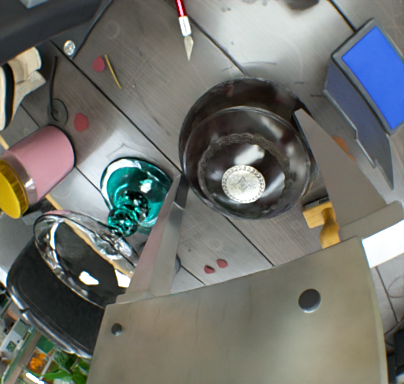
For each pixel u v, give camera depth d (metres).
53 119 0.333
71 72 0.286
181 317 0.081
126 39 0.247
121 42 0.250
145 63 0.260
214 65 0.245
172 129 0.300
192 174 0.195
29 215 0.969
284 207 0.191
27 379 6.648
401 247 0.071
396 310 0.379
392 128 0.207
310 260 0.065
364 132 0.169
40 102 0.325
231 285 0.078
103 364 0.085
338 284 0.054
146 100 0.287
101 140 0.336
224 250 0.390
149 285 0.137
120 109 0.306
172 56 0.249
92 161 0.362
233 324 0.067
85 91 0.298
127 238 0.439
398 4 0.135
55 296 0.759
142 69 0.265
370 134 0.177
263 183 0.170
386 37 0.158
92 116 0.317
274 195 0.176
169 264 0.158
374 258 0.076
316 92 0.230
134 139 0.321
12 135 0.384
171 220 0.179
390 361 0.483
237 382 0.052
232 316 0.069
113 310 0.107
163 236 0.165
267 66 0.230
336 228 0.240
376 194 0.081
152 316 0.089
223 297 0.076
